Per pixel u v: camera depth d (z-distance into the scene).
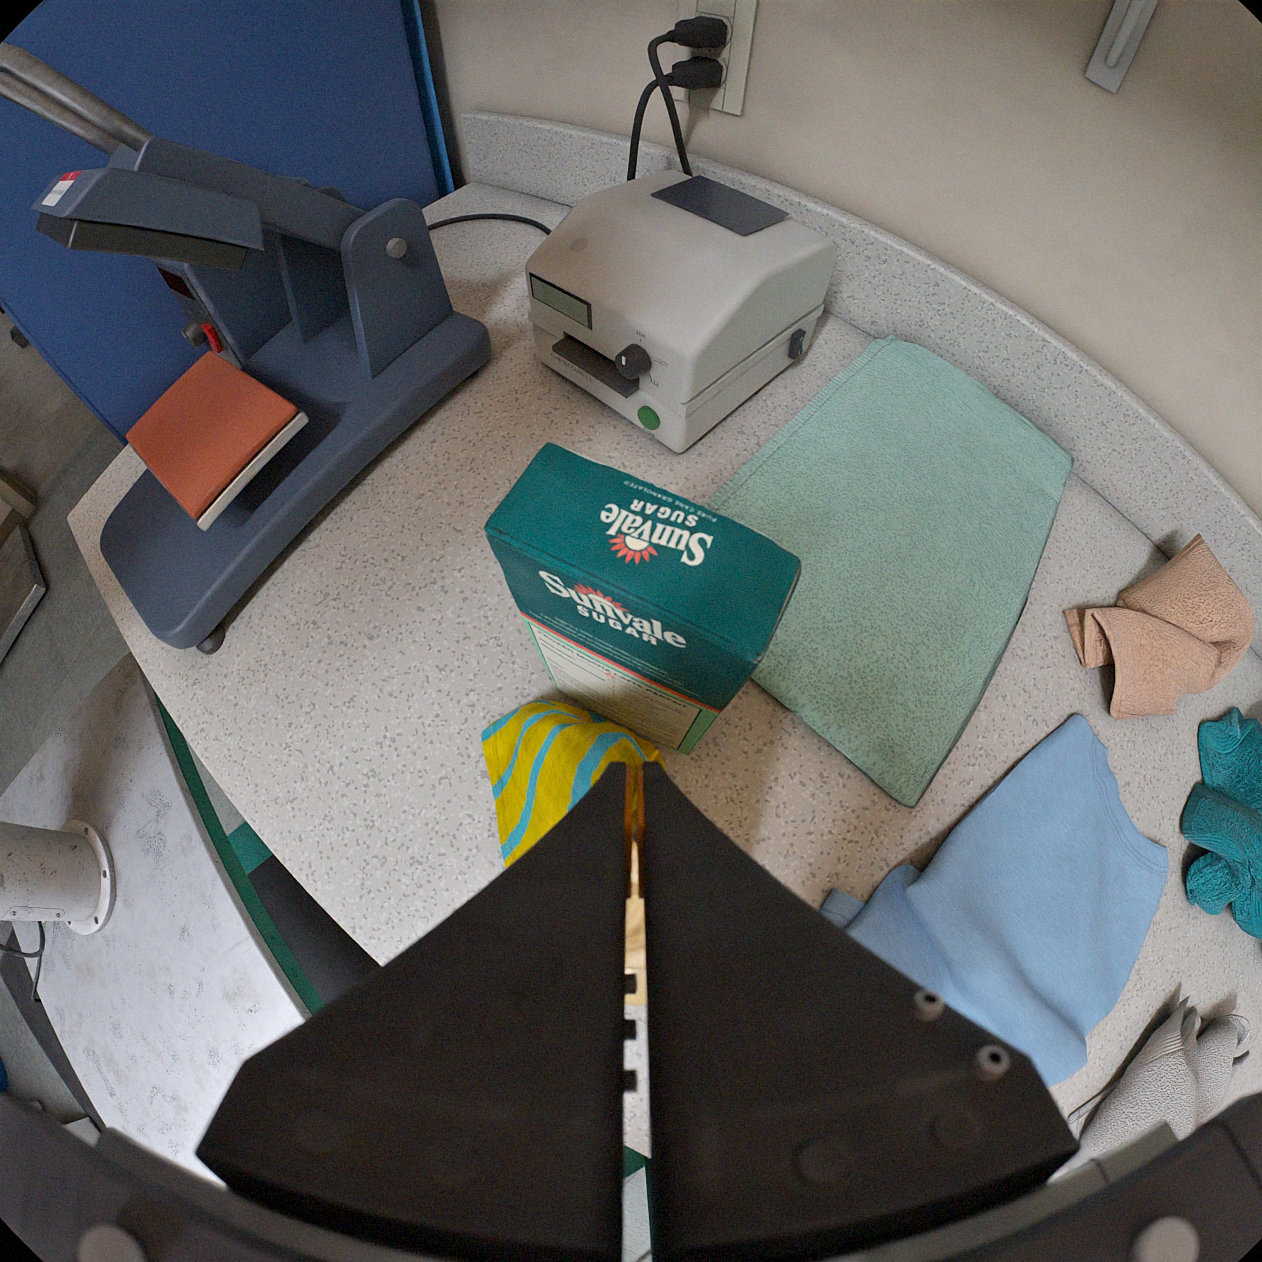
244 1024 0.341
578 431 0.392
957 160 0.279
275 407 0.295
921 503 0.355
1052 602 0.356
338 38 0.287
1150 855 0.278
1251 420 0.247
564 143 0.441
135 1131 0.267
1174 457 0.313
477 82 0.425
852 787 0.307
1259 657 0.347
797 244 0.298
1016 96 0.208
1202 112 0.121
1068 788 0.301
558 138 0.438
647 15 0.290
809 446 0.369
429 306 0.361
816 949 0.058
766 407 0.407
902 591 0.329
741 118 0.349
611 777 0.108
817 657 0.312
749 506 0.349
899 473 0.365
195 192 0.151
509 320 0.439
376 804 0.295
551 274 0.317
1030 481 0.373
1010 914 0.270
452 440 0.388
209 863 0.392
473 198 0.531
